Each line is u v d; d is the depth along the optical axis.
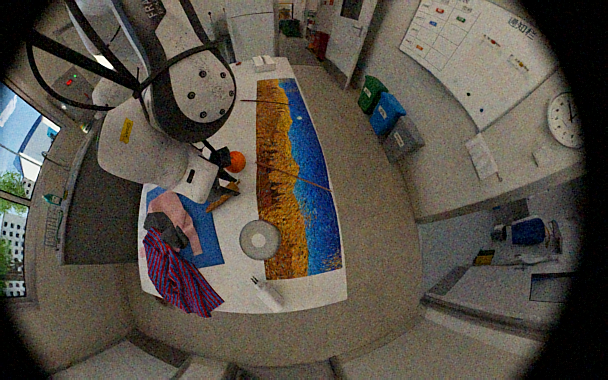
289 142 0.431
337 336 0.739
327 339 0.734
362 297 0.861
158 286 0.234
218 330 0.746
